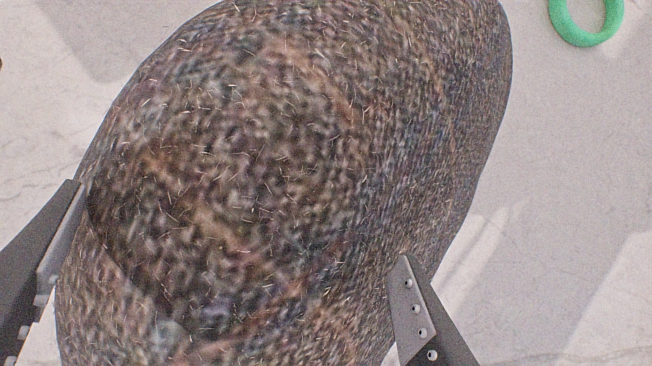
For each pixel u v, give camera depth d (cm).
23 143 34.3
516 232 43.3
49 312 34.3
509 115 43.5
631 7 47.1
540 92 44.4
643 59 47.2
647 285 46.5
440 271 41.5
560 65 45.0
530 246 43.6
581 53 45.6
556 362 43.9
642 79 47.1
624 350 45.7
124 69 36.0
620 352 45.5
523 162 43.7
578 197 45.0
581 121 45.3
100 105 35.6
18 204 34.1
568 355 44.2
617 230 45.9
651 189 47.0
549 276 44.0
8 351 8.4
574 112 45.2
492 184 42.9
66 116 35.0
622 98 46.5
